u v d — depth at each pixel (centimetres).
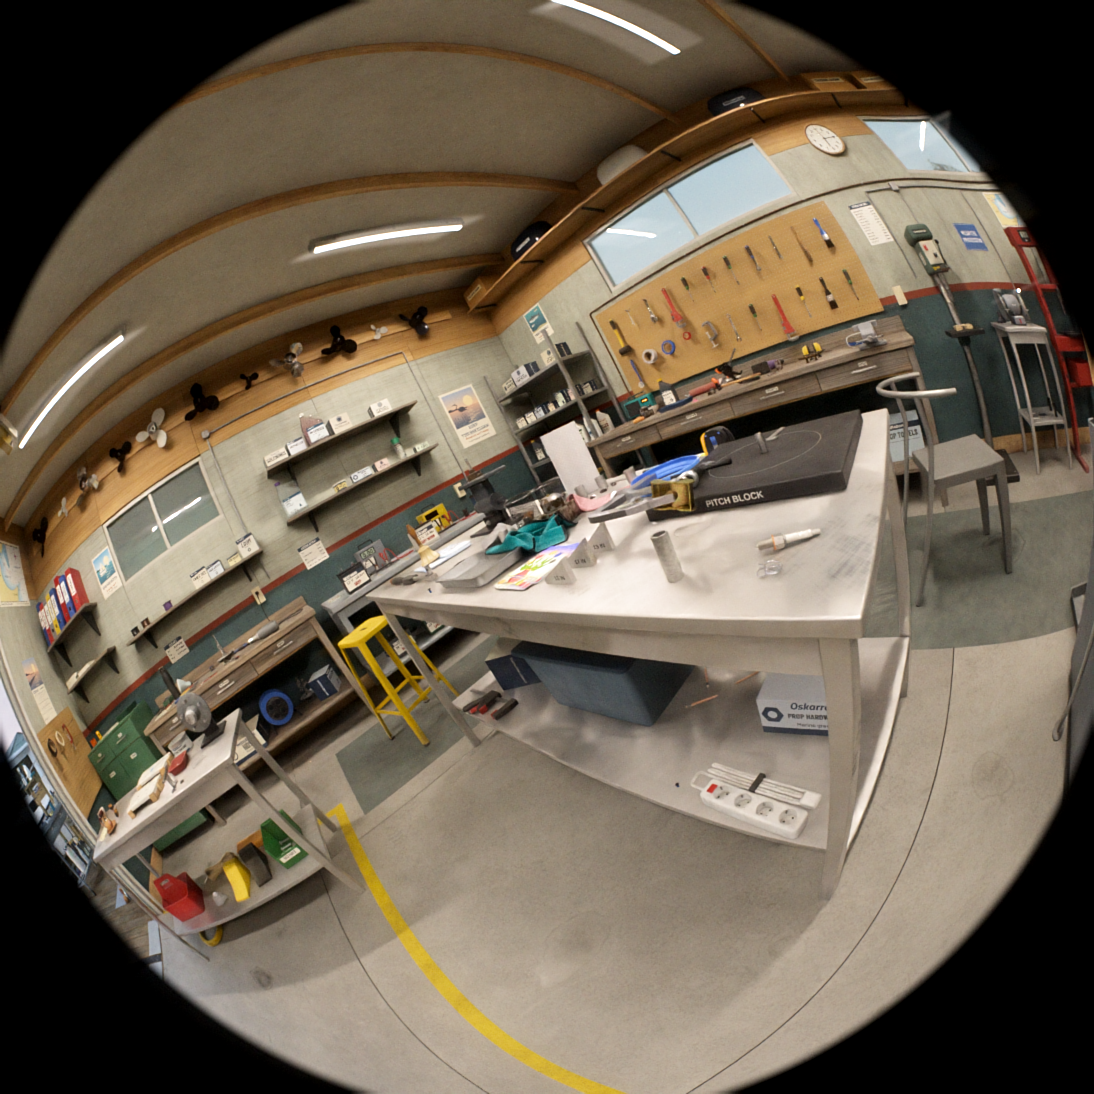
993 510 113.4
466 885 104.5
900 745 75.8
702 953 55.3
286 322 267.0
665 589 50.6
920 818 50.8
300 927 88.8
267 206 121.3
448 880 108.5
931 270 103.7
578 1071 21.4
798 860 67.2
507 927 83.8
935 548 130.6
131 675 187.1
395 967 71.4
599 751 111.6
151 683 198.8
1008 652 61.8
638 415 329.1
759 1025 20.3
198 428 239.0
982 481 101.0
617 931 72.2
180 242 93.4
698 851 86.8
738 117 126.7
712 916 65.1
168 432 221.9
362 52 36.0
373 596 151.9
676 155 185.5
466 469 380.9
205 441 243.2
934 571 120.8
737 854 79.5
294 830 101.3
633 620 49.2
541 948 73.5
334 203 163.5
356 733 243.2
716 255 224.9
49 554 131.3
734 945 53.3
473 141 161.4
